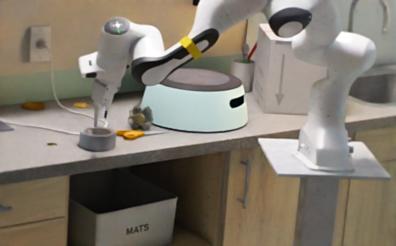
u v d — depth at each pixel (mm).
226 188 3752
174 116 3672
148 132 3612
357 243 4193
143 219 3674
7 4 3732
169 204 3730
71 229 3676
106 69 3183
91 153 3390
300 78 3940
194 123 3663
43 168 3254
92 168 3354
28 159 3293
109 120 3736
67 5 3866
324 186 3485
